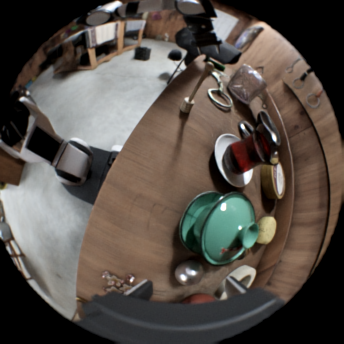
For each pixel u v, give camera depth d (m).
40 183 0.724
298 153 0.175
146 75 1.375
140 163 0.157
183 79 0.228
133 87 1.257
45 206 0.695
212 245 0.084
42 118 0.161
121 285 0.105
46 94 0.909
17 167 0.491
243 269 0.135
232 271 0.144
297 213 0.133
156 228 0.142
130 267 0.119
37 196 0.675
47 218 0.670
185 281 0.095
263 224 0.159
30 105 0.095
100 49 1.078
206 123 0.201
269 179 0.179
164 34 1.936
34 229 0.536
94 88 1.137
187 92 0.215
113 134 1.054
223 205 0.098
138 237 0.134
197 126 0.194
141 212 0.143
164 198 0.153
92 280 0.094
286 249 0.112
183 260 0.137
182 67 1.659
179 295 0.115
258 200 0.193
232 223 0.087
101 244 0.119
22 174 0.610
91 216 0.126
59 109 0.950
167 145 0.172
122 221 0.135
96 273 0.101
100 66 1.284
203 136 0.191
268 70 0.295
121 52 1.458
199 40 0.179
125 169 0.151
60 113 0.946
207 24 0.089
